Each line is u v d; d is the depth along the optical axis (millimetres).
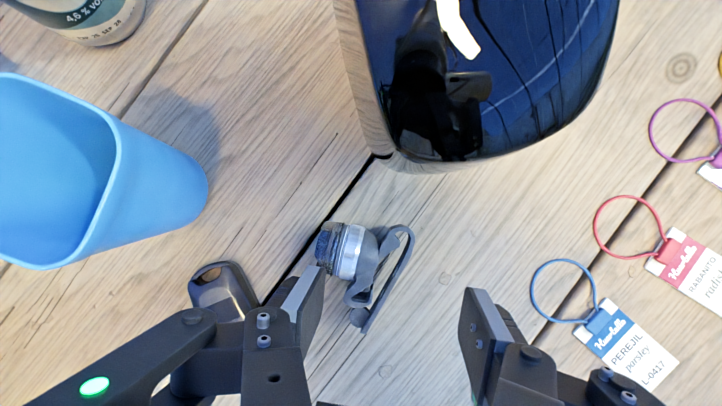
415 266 221
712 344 213
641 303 215
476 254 220
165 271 228
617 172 217
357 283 196
